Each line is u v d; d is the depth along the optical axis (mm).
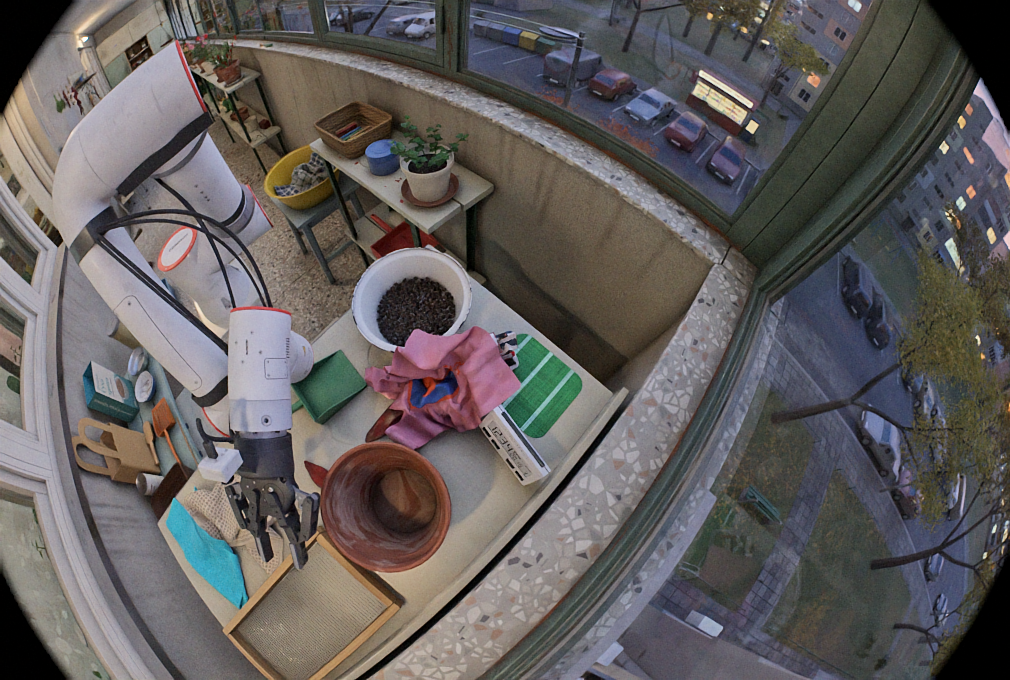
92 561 241
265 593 380
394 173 783
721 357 424
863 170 219
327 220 1700
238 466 251
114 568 303
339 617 406
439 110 714
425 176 647
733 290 475
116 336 802
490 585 299
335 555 429
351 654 378
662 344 665
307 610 395
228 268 591
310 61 850
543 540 322
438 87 645
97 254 167
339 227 1684
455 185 759
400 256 599
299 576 419
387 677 239
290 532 305
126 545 407
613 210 618
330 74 852
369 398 564
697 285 593
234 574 392
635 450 367
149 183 1873
